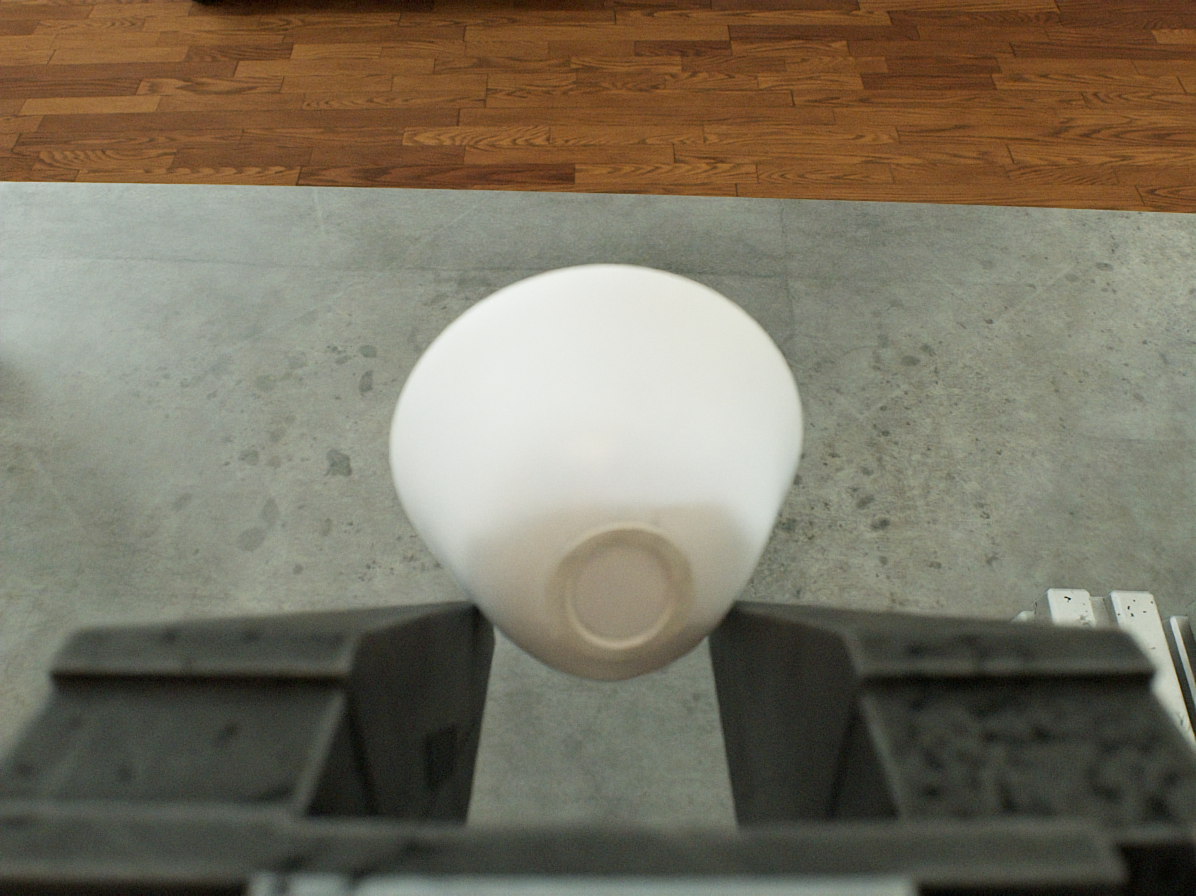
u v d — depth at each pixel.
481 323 0.119
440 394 0.120
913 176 1.642
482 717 0.148
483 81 1.797
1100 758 0.063
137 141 1.708
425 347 0.423
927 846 0.053
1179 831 0.058
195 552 0.367
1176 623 0.331
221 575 0.361
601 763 0.321
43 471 0.388
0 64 1.848
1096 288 0.442
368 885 0.051
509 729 0.328
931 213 0.470
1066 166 1.657
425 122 1.730
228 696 0.069
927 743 0.065
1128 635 0.072
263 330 0.430
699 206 0.473
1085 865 0.052
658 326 0.116
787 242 0.459
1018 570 0.360
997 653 0.070
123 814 0.055
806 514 0.375
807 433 0.396
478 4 1.944
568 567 0.112
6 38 1.898
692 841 0.054
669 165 1.660
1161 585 0.356
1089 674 0.069
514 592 0.117
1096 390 0.408
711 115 1.737
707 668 0.340
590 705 0.332
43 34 1.904
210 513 0.376
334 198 0.478
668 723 0.329
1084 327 0.428
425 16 1.921
